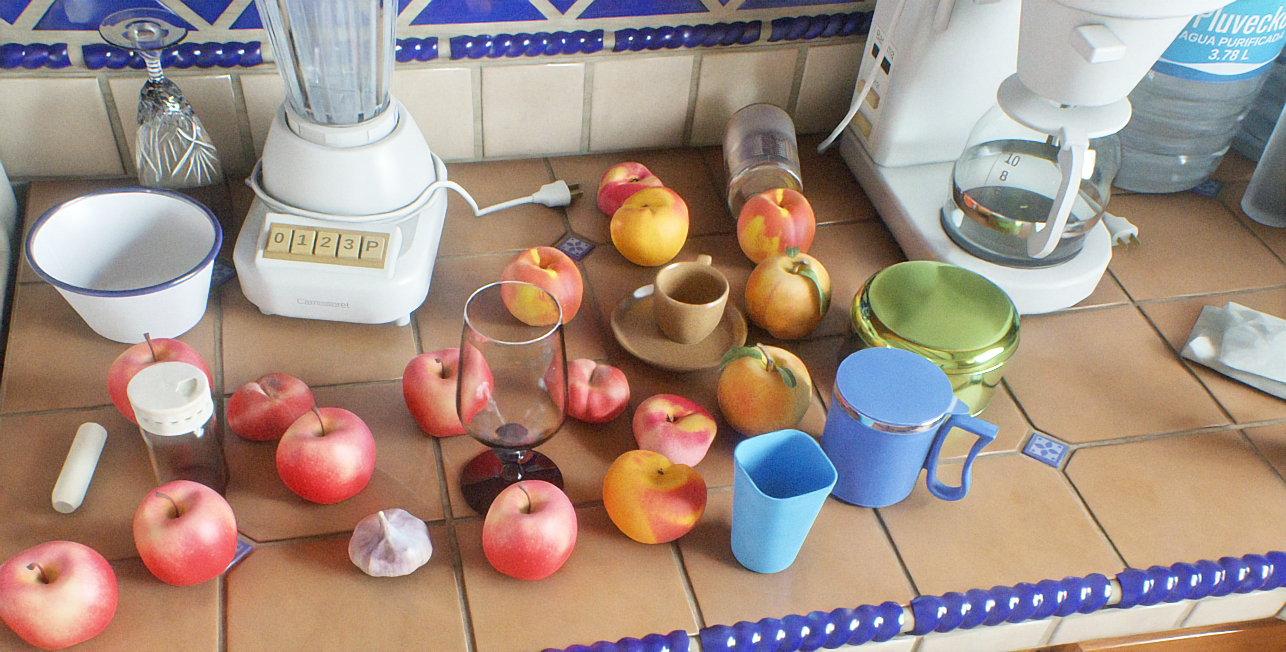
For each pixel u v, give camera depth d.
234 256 1.039
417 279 1.038
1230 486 0.998
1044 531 0.952
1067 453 1.016
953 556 0.929
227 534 0.843
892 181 1.204
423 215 1.081
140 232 1.079
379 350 1.052
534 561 0.848
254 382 1.015
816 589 0.899
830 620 0.877
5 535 0.890
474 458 0.965
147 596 0.860
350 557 0.872
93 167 1.180
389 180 1.048
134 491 0.926
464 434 0.988
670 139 1.286
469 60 1.177
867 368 0.917
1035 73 1.017
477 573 0.890
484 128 1.231
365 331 1.068
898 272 1.045
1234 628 1.052
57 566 0.799
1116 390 1.069
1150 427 1.039
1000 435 1.024
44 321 1.049
